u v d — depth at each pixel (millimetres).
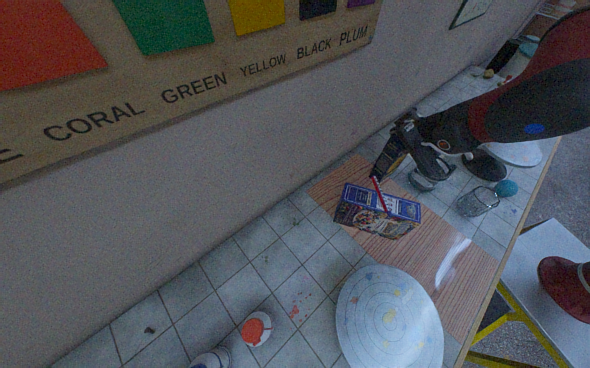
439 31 629
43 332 327
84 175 223
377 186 507
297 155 521
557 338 586
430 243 591
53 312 315
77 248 273
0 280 234
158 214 332
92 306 365
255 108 327
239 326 447
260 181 480
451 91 1099
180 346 420
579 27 248
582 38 239
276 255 539
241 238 557
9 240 215
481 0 678
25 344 317
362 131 735
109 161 231
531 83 249
